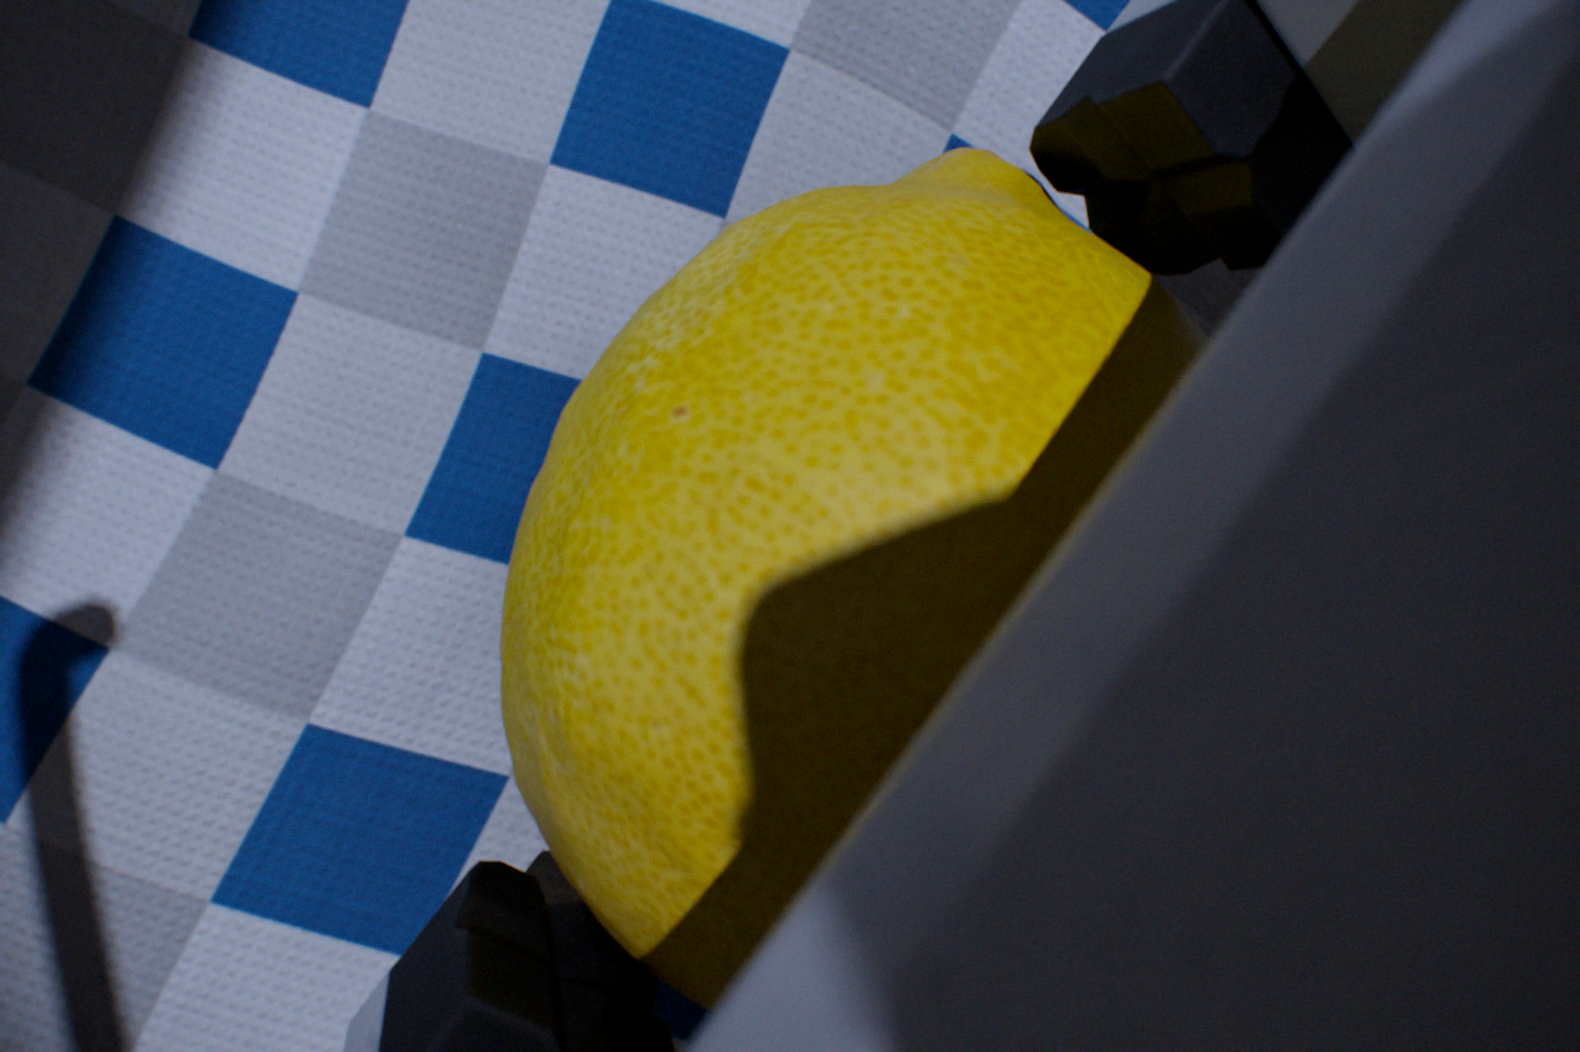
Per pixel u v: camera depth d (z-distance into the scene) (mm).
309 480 102
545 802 59
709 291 59
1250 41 58
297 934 101
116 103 102
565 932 70
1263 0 57
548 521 59
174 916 99
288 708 100
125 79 102
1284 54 59
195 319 102
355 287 103
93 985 98
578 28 106
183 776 98
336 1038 101
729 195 107
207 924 100
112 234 101
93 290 101
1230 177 62
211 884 99
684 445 52
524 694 59
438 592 101
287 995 100
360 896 101
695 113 107
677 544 50
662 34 107
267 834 100
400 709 101
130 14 102
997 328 51
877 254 55
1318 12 57
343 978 101
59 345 100
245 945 100
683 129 107
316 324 103
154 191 102
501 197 105
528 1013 57
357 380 103
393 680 101
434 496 102
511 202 105
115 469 100
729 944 53
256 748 99
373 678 100
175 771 98
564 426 65
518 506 103
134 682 98
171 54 102
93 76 102
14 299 100
